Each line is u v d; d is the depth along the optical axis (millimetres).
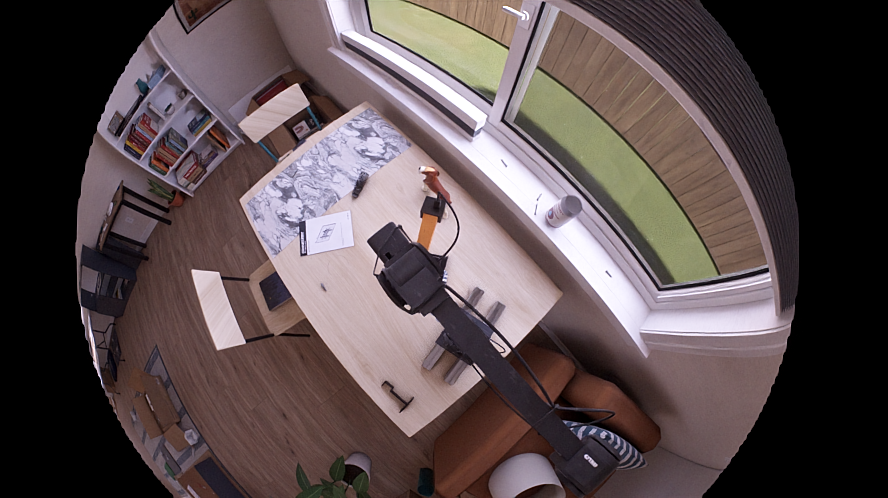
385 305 761
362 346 728
